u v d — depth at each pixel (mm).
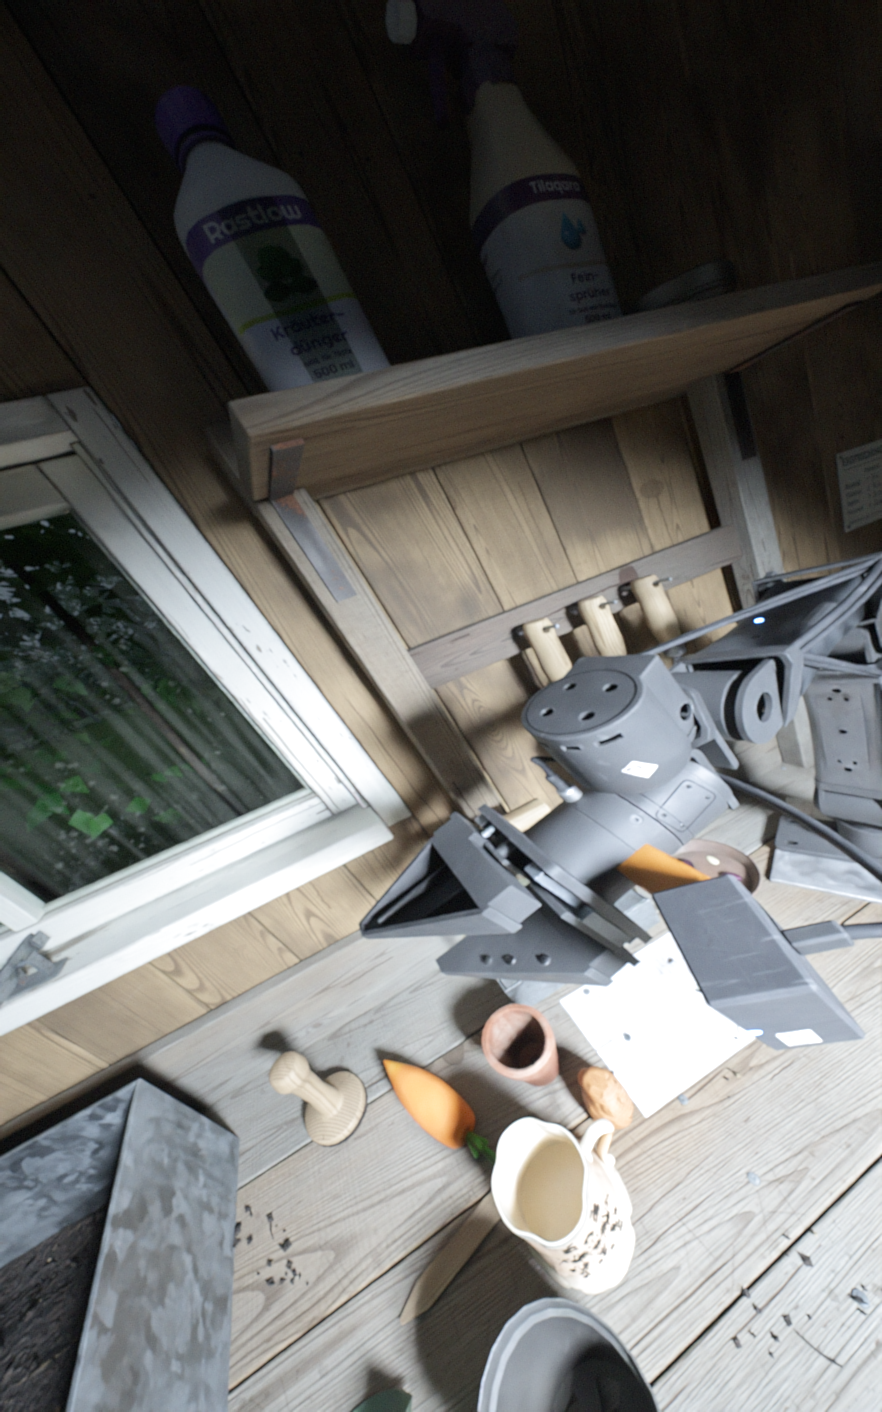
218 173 246
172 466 381
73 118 316
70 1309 351
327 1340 320
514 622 485
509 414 364
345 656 471
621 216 466
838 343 609
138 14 315
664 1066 407
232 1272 370
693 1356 268
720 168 492
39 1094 464
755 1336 266
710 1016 432
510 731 566
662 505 569
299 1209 396
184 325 363
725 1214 315
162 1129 400
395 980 566
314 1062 521
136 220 339
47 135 313
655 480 556
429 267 415
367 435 298
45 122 311
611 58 429
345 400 248
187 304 361
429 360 258
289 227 258
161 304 355
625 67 435
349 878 534
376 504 447
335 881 528
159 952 440
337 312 276
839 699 425
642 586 482
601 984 228
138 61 320
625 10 423
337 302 275
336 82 361
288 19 343
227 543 409
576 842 221
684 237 496
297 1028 531
